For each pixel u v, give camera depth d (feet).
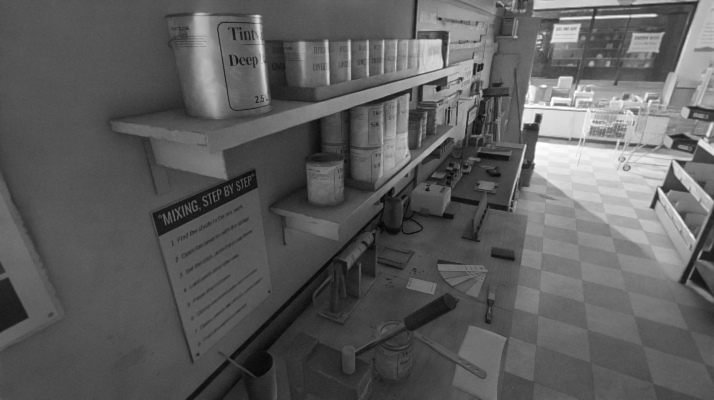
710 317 7.959
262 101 2.039
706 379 6.520
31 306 1.764
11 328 1.708
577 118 21.221
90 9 1.792
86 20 1.785
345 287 4.311
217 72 1.834
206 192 2.637
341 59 2.677
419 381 3.275
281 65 2.571
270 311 3.673
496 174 8.125
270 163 3.247
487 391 3.167
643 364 6.838
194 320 2.759
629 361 6.906
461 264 4.956
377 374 3.350
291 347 2.305
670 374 6.627
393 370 3.209
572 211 12.947
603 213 12.765
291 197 3.514
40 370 1.886
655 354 7.050
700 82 19.266
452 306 1.821
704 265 8.577
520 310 8.249
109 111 1.957
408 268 4.907
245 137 1.830
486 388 3.194
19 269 1.694
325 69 2.479
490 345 3.643
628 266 9.780
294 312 4.105
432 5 6.357
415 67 4.126
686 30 19.481
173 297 2.562
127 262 2.206
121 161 2.063
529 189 14.904
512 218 6.238
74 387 2.058
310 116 2.314
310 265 4.237
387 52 3.455
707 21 18.752
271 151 3.229
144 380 2.471
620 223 12.058
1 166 1.599
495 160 9.259
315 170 3.175
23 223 1.677
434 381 3.272
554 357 7.017
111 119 1.961
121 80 1.983
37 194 1.736
